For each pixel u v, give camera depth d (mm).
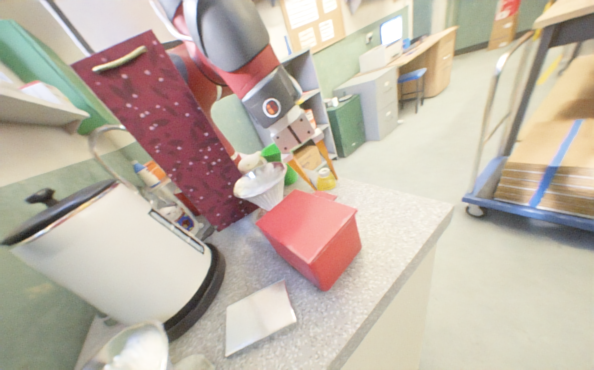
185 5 212
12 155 481
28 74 821
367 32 2401
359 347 211
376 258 236
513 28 2979
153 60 272
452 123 1960
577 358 615
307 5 1858
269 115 250
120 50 255
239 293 279
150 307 237
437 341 772
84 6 353
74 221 183
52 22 1087
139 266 223
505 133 1069
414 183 1512
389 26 2374
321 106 1988
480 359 692
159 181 1189
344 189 374
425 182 1474
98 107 1035
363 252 250
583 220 761
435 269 978
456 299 851
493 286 835
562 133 848
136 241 224
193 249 292
